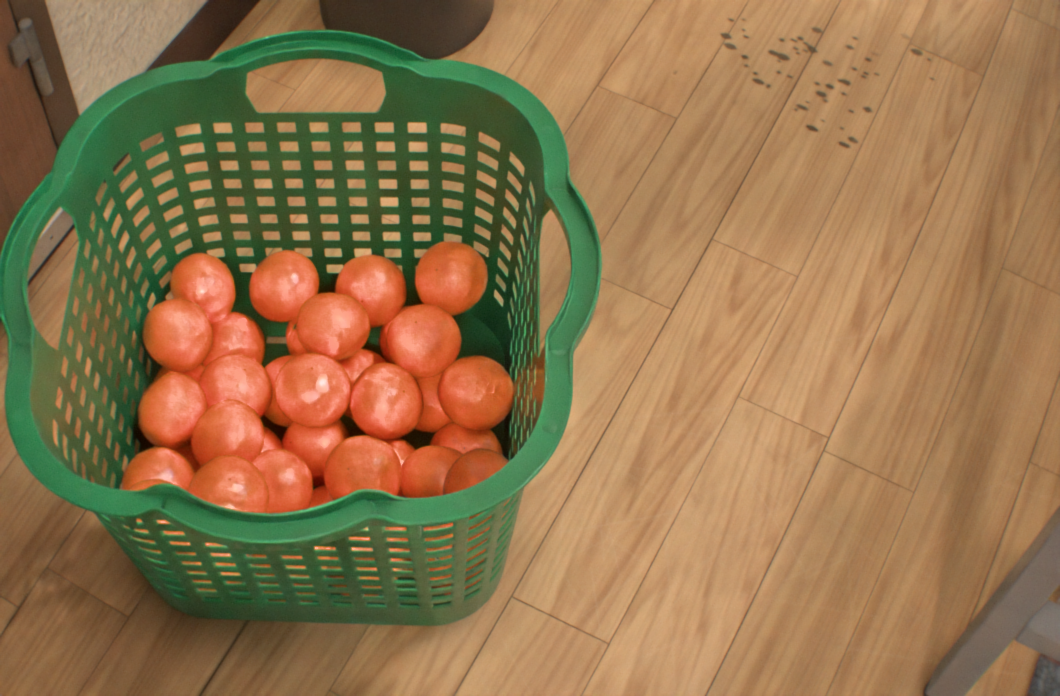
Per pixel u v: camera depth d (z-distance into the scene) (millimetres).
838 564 1311
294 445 1301
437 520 994
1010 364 1424
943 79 1622
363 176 1294
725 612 1286
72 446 1127
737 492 1348
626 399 1397
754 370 1416
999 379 1415
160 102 1209
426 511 997
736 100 1594
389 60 1205
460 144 1258
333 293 1319
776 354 1426
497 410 1288
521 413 1211
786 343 1432
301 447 1297
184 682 1242
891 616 1284
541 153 1163
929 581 1302
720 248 1490
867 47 1643
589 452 1367
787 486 1351
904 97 1605
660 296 1458
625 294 1459
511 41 1633
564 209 1127
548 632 1275
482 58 1619
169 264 1352
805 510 1339
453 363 1306
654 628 1278
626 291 1461
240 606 1237
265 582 1231
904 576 1305
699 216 1510
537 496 1343
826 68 1623
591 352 1423
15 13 1251
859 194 1530
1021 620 1047
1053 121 1597
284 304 1337
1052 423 1389
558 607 1287
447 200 1515
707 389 1404
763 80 1611
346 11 1561
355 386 1290
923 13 1677
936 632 1276
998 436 1381
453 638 1271
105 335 1217
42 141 1373
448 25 1574
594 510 1337
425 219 1502
